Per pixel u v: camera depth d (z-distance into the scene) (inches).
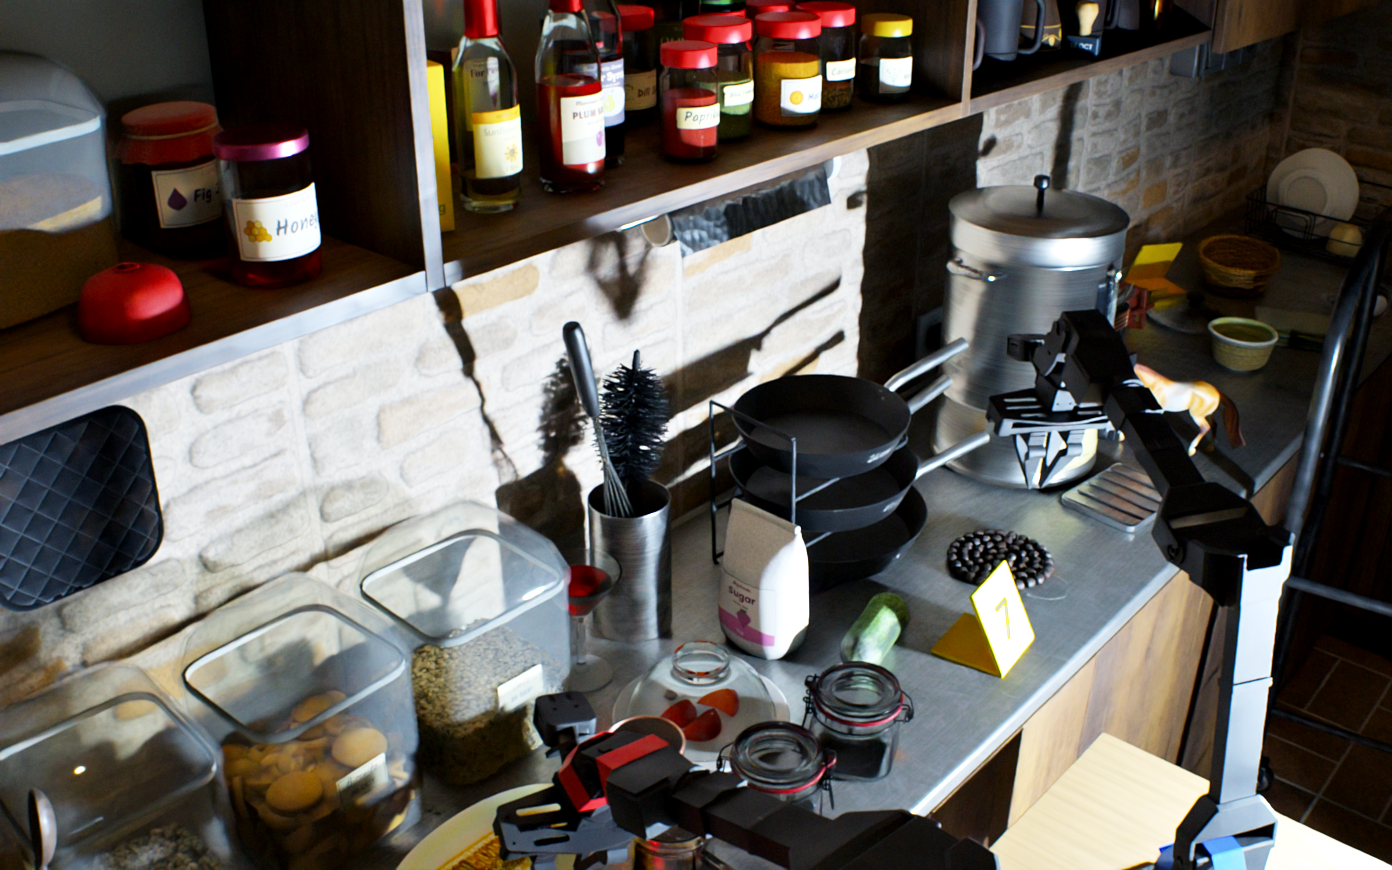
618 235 66.49
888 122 59.21
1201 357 99.14
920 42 63.40
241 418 53.24
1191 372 96.65
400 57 39.07
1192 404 83.03
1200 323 103.10
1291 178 120.83
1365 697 118.39
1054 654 66.03
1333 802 106.09
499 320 62.35
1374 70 126.26
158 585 52.48
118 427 45.77
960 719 61.59
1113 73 103.07
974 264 76.21
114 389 35.05
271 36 43.40
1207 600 84.66
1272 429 88.36
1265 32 89.29
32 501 44.06
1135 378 52.12
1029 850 56.18
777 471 74.70
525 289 62.90
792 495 66.24
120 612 51.68
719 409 77.38
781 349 80.25
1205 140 122.48
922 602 70.21
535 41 57.90
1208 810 47.84
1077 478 81.35
